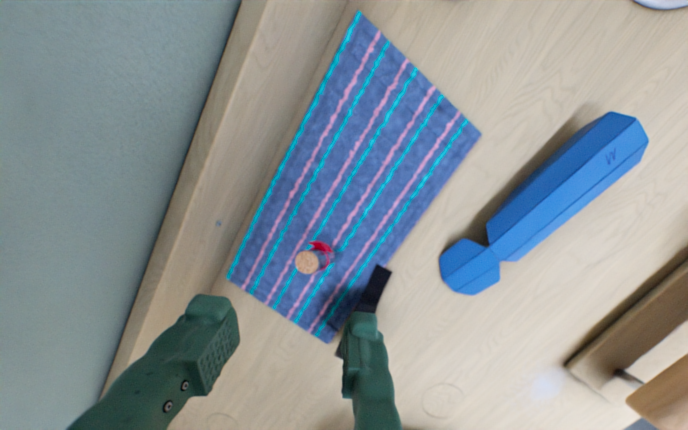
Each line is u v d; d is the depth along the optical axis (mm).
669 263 301
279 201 291
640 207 281
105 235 190
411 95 249
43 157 135
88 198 165
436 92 248
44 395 233
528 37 233
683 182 270
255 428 431
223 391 404
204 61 174
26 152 128
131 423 67
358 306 277
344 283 324
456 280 308
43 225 153
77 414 291
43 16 108
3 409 206
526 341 348
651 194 275
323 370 380
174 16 145
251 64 184
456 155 266
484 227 295
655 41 230
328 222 297
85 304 211
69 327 212
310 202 290
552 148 264
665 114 249
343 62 242
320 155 272
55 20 111
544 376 367
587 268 308
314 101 255
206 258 285
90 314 222
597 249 299
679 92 243
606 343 326
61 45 117
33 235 152
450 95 251
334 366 377
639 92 244
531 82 245
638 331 318
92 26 121
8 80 110
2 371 186
